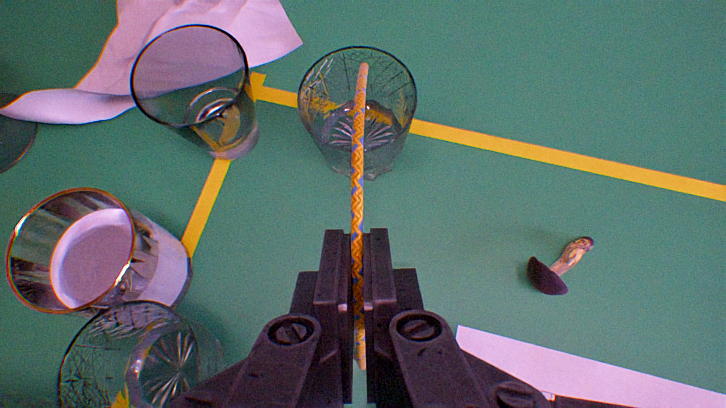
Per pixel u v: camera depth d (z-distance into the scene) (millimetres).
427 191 408
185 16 446
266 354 88
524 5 465
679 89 428
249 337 375
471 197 404
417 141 423
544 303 374
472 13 465
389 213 403
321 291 103
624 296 372
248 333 377
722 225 387
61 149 437
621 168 406
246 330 377
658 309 368
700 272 376
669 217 391
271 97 445
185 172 424
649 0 460
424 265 387
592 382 353
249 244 400
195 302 386
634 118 421
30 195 424
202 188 418
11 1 496
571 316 369
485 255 388
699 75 431
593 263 382
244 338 375
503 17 461
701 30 446
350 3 475
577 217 394
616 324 366
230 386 89
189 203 414
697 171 402
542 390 353
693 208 392
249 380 82
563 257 363
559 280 345
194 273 394
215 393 86
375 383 101
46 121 424
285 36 465
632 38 447
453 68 446
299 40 460
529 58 445
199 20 447
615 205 396
